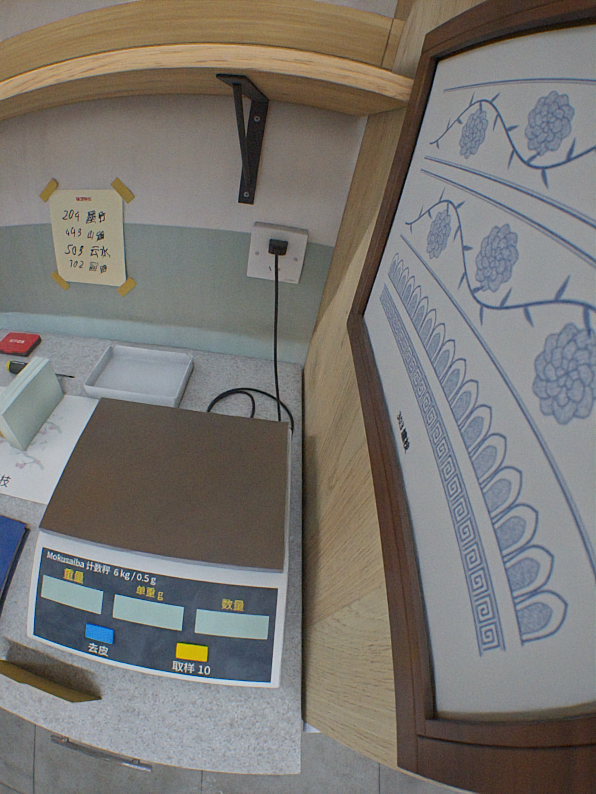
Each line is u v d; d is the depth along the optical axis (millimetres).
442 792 570
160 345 642
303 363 681
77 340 609
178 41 147
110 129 353
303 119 365
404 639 108
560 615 52
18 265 495
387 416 188
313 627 308
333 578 275
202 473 354
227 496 340
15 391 383
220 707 253
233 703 259
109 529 285
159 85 235
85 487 309
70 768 467
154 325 613
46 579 254
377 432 183
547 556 63
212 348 654
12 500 355
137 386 547
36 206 421
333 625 249
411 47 196
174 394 550
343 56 162
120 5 109
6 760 363
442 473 121
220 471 360
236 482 354
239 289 563
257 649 267
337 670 215
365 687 163
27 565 304
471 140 107
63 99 240
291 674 292
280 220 476
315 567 346
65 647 229
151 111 343
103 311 585
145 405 405
